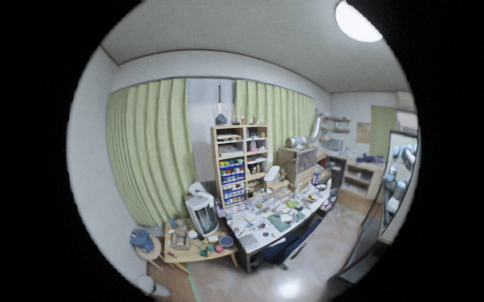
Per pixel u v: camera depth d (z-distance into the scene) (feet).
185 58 2.687
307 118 5.297
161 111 2.552
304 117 5.099
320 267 1.486
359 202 3.825
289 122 4.632
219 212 2.667
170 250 1.576
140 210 2.349
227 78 3.460
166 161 2.784
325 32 1.349
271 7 1.017
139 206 2.285
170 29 1.313
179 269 1.726
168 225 2.509
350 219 3.067
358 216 2.897
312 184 3.936
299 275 1.515
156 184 2.646
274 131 4.397
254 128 3.402
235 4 0.968
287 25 1.633
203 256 1.687
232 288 1.347
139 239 1.302
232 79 3.598
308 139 4.241
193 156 3.148
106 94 1.243
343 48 1.638
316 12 0.712
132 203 2.155
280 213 2.567
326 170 5.041
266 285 1.417
